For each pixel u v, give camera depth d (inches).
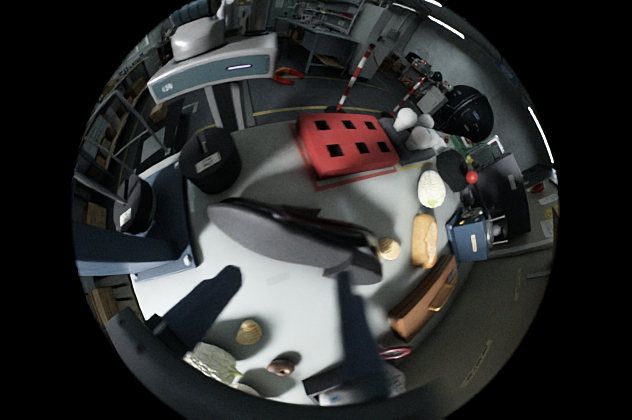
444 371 4.04
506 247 10.75
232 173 8.48
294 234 6.14
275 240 6.54
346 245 7.41
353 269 7.00
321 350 7.96
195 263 7.16
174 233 7.05
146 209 5.08
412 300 9.61
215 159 6.86
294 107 52.63
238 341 6.39
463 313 9.34
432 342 8.87
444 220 14.68
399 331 8.64
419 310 8.74
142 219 4.80
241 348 6.63
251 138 10.59
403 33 67.46
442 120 104.82
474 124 54.64
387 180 13.03
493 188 13.28
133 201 4.20
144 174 7.13
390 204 12.42
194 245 7.74
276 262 9.01
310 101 56.03
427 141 10.80
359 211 11.38
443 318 11.28
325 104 57.76
